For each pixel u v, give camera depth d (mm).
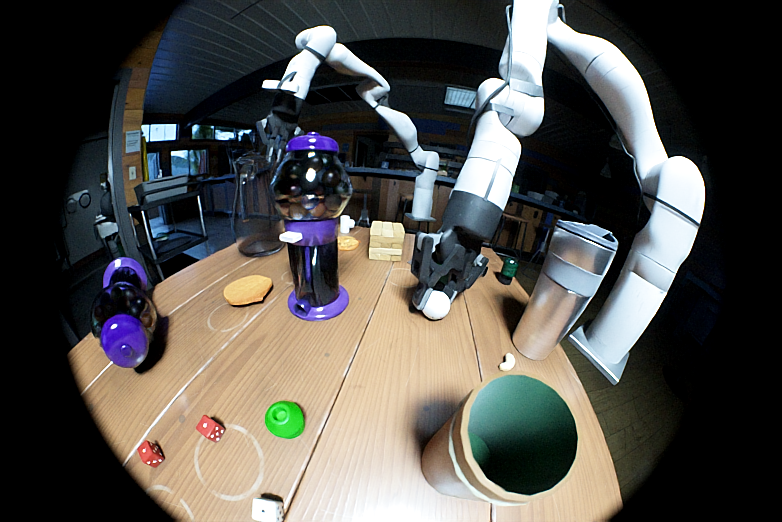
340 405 140
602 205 3788
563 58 851
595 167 3143
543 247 2040
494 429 99
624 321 134
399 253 430
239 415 101
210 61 1001
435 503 63
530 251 2647
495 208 200
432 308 248
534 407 76
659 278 87
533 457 55
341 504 59
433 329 249
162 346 118
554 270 163
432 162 773
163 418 54
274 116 301
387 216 2891
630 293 130
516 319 275
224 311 213
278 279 315
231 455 65
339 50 275
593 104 1163
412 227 2894
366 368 184
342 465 89
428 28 1195
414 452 105
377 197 2793
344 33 1335
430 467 75
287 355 179
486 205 198
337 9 852
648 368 535
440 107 3832
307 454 91
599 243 114
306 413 125
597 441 65
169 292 204
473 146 206
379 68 2276
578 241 132
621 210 2961
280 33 1063
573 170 3959
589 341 191
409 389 164
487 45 1249
